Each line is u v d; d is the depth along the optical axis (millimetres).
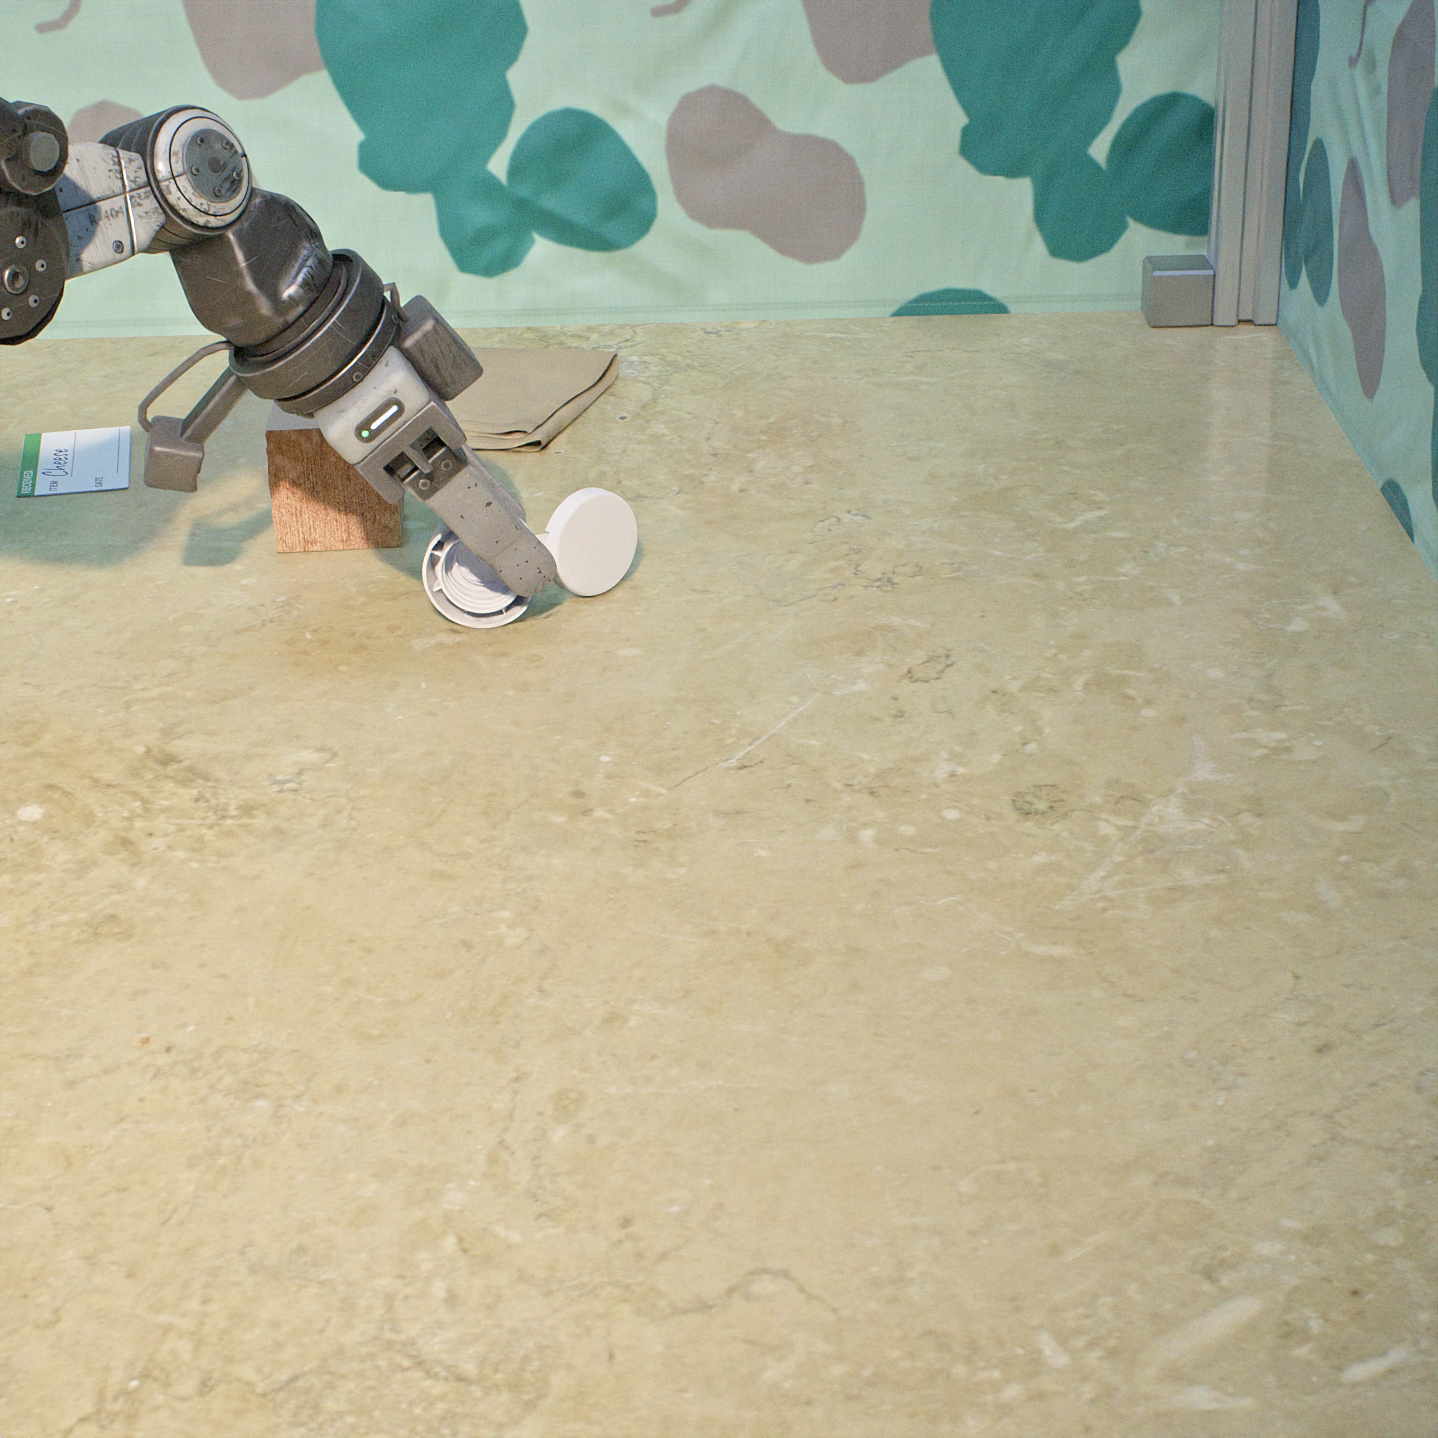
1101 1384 620
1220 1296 647
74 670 976
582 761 903
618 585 1032
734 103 1268
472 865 842
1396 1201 678
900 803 871
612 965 787
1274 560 1039
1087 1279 654
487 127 1272
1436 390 1010
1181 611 999
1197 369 1235
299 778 896
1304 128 1219
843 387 1225
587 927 807
